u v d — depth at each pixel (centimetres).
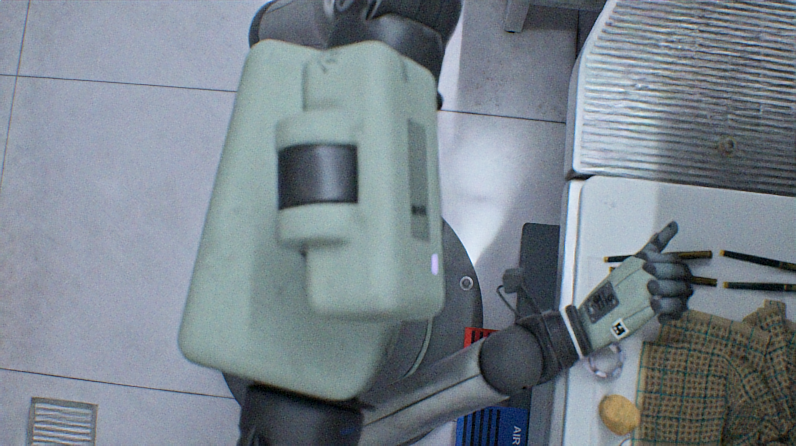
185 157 231.3
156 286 227.8
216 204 95.5
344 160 75.3
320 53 78.3
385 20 100.9
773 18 137.1
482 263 228.5
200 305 94.1
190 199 230.2
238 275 94.4
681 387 129.4
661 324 131.4
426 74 82.3
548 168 231.1
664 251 133.0
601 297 122.7
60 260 228.5
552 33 234.9
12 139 231.9
